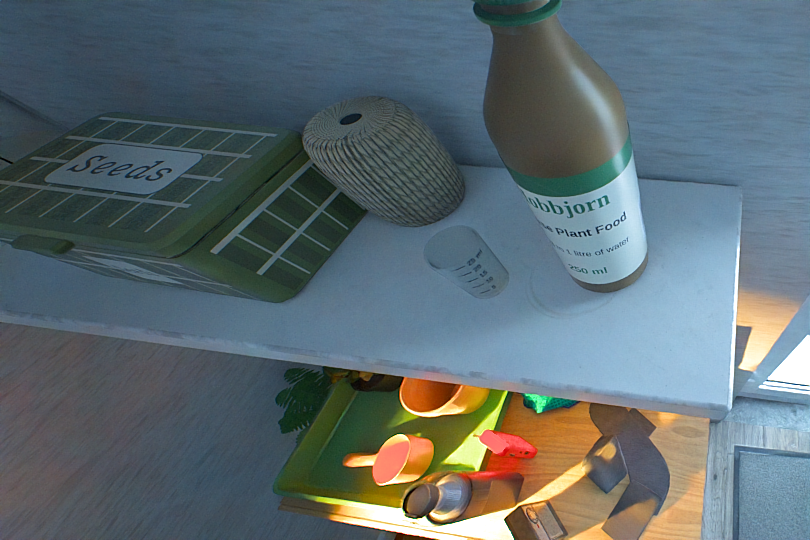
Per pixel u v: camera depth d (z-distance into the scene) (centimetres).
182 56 24.0
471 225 25.5
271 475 86.3
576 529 58.1
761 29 18.0
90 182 19.1
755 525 125.7
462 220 25.8
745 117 22.5
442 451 64.6
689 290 22.2
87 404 58.8
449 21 19.7
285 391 78.5
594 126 12.4
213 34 22.3
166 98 27.6
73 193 18.6
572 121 11.9
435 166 23.3
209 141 20.8
